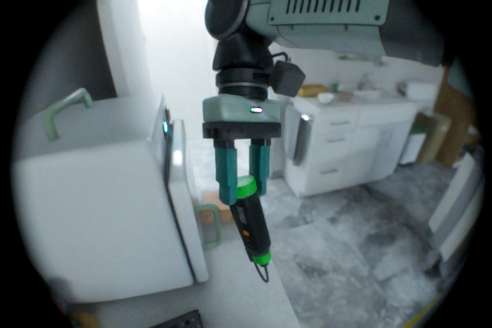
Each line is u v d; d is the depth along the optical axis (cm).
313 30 16.8
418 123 233.9
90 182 23.0
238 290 40.3
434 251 121.6
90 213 25.1
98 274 31.3
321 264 138.4
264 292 39.9
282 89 18.2
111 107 34.3
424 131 215.0
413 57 15.1
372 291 120.0
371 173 197.6
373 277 127.8
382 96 187.5
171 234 30.9
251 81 23.3
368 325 103.3
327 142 155.9
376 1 13.0
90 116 30.8
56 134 23.7
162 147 30.2
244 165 244.5
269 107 26.1
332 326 105.1
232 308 37.3
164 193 27.2
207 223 55.1
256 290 40.2
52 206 23.0
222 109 22.0
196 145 289.2
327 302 116.7
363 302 114.8
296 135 161.6
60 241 25.9
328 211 180.5
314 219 173.1
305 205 187.3
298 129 158.1
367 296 117.7
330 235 158.8
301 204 188.5
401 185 208.2
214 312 36.6
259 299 38.7
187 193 27.9
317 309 113.6
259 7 19.4
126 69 62.7
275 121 27.3
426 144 228.9
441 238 110.3
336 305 114.8
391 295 116.4
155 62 240.8
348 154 174.5
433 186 204.9
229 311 36.8
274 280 41.9
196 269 37.1
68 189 22.6
